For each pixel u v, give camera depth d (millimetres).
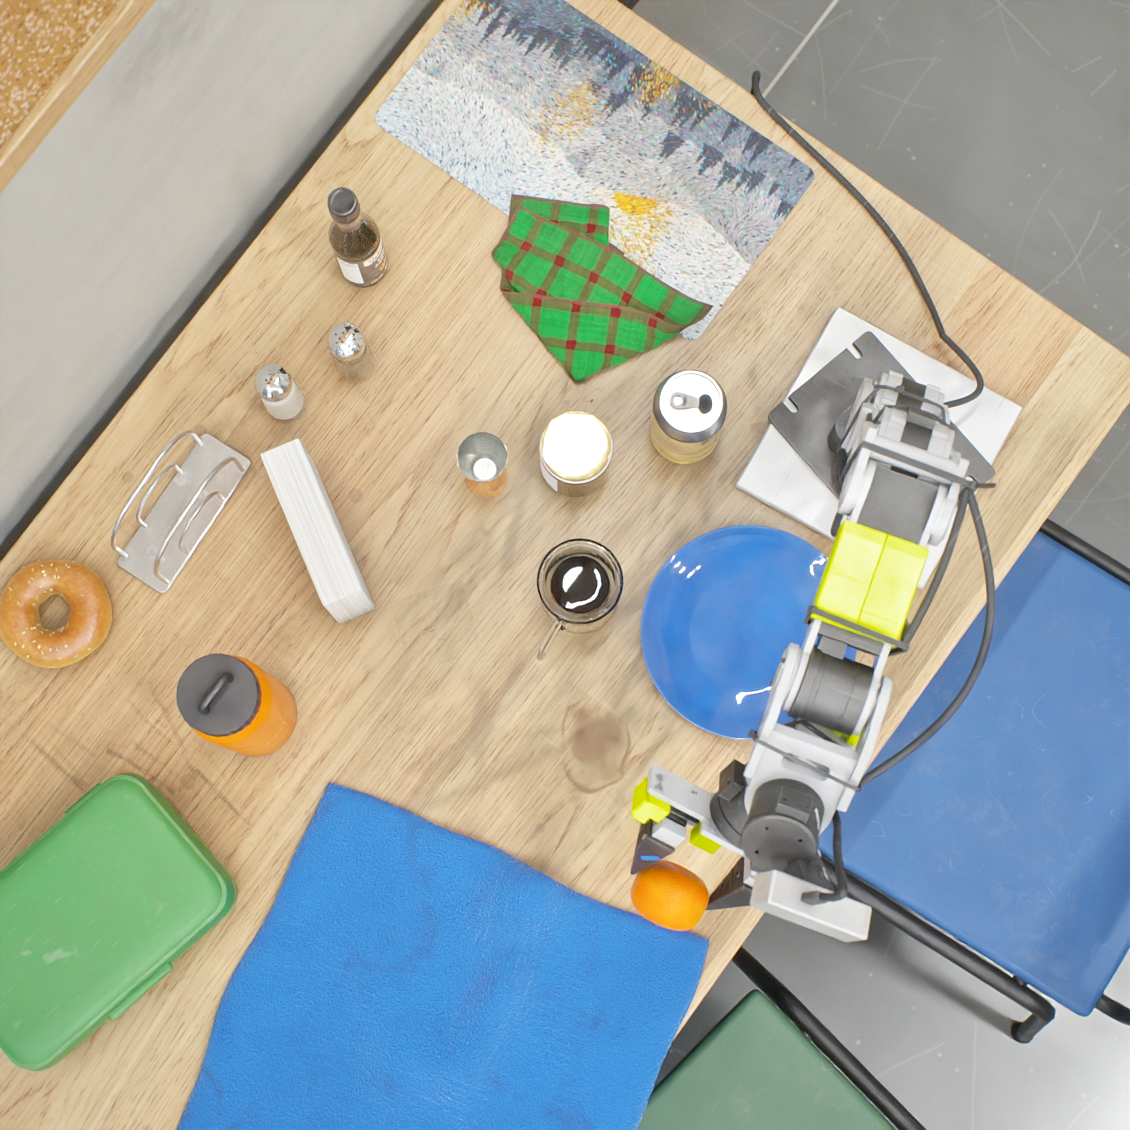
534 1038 1846
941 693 2183
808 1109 2119
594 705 1895
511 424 1935
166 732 1892
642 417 1935
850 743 1564
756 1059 2127
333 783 1881
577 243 1945
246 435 1934
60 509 1923
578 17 1993
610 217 1963
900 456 1511
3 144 1440
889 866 2156
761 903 1464
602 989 1853
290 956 1857
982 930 2146
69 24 1413
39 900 1771
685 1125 2117
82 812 1783
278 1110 1838
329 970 1856
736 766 1587
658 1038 1846
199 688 1687
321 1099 1839
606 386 1940
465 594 1910
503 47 1989
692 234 1960
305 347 1946
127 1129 1839
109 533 1920
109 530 1920
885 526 1515
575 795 1882
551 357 1944
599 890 1869
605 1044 1845
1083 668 2187
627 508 1922
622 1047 1845
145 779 1814
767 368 1942
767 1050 2128
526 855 1874
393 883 1867
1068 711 2180
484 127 1977
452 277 1956
